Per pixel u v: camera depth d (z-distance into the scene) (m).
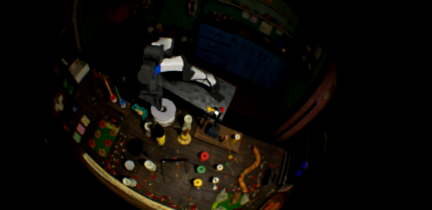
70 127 0.686
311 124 1.203
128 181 0.531
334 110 0.713
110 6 2.097
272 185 0.667
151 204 0.534
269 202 0.559
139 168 0.685
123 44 2.428
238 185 0.687
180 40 2.163
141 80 0.484
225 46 1.892
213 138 0.851
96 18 1.917
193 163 0.759
